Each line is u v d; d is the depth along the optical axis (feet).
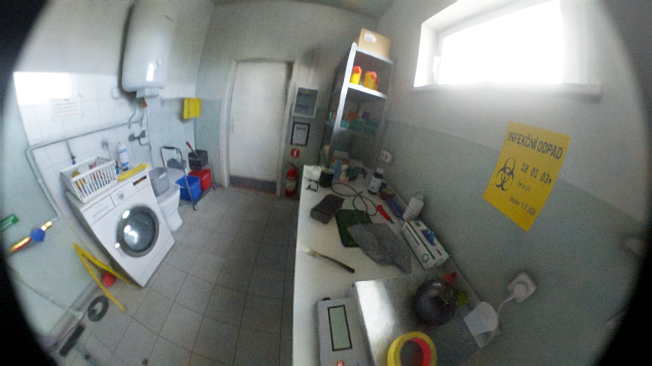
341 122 3.740
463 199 1.385
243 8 3.192
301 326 0.743
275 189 7.650
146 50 1.023
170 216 3.318
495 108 0.872
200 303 2.014
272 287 3.248
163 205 2.831
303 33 4.289
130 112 1.698
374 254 1.559
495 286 0.608
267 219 5.784
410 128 2.700
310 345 0.610
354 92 3.747
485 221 1.001
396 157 3.173
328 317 0.782
